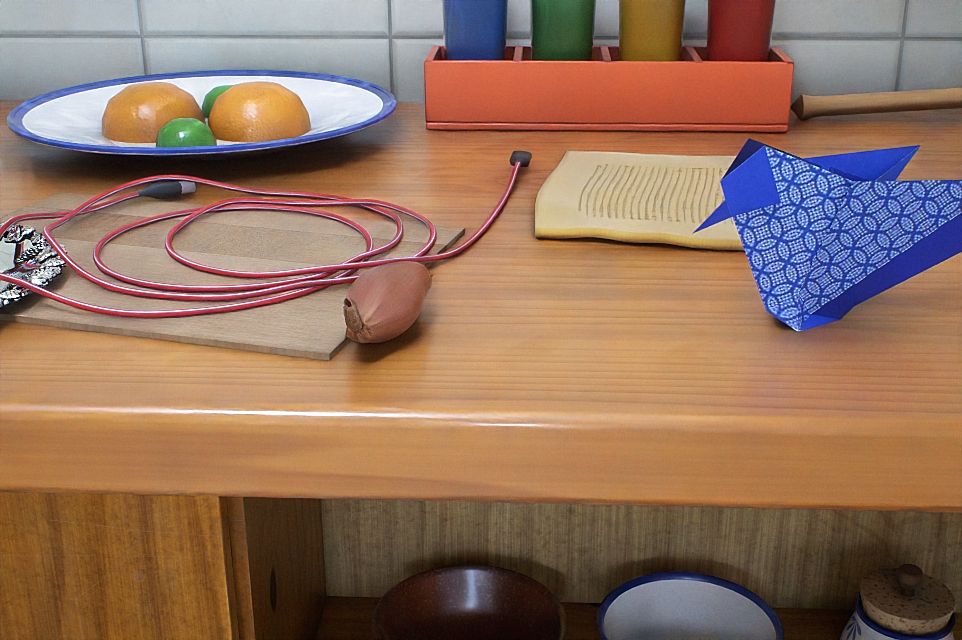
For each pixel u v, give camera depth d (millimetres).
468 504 1101
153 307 544
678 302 556
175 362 495
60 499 799
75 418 458
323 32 968
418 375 482
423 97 983
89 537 808
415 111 944
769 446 447
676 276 589
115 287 560
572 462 454
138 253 615
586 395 464
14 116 824
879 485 451
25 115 835
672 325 530
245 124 822
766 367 488
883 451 445
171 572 815
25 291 541
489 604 1067
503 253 622
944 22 941
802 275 516
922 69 955
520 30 960
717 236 629
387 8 959
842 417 446
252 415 455
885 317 537
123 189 694
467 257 617
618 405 456
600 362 493
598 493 458
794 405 455
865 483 451
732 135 863
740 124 870
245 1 962
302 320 529
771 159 491
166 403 460
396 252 615
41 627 838
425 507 1104
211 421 456
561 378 479
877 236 507
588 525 1102
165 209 688
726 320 535
